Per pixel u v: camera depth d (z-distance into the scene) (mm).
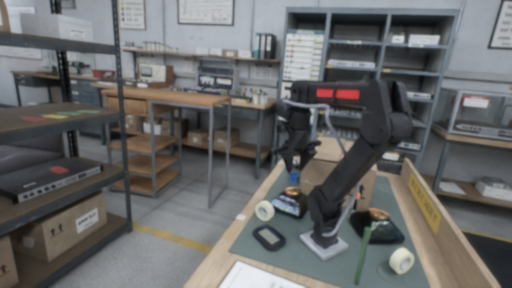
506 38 2476
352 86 504
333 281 535
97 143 3636
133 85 3250
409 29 2695
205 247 1776
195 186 2629
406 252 563
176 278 1506
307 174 861
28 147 2092
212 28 3407
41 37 1151
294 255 600
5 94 5080
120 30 3875
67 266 1439
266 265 567
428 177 2859
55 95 4639
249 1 3175
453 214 2505
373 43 2308
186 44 3581
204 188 2604
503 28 2466
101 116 1501
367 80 2934
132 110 2143
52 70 4245
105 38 3997
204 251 1738
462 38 2593
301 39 2509
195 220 2069
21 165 1882
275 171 1084
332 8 2348
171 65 3471
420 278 563
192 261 1643
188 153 3545
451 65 2673
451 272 591
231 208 2284
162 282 1471
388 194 953
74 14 4082
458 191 2546
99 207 1716
